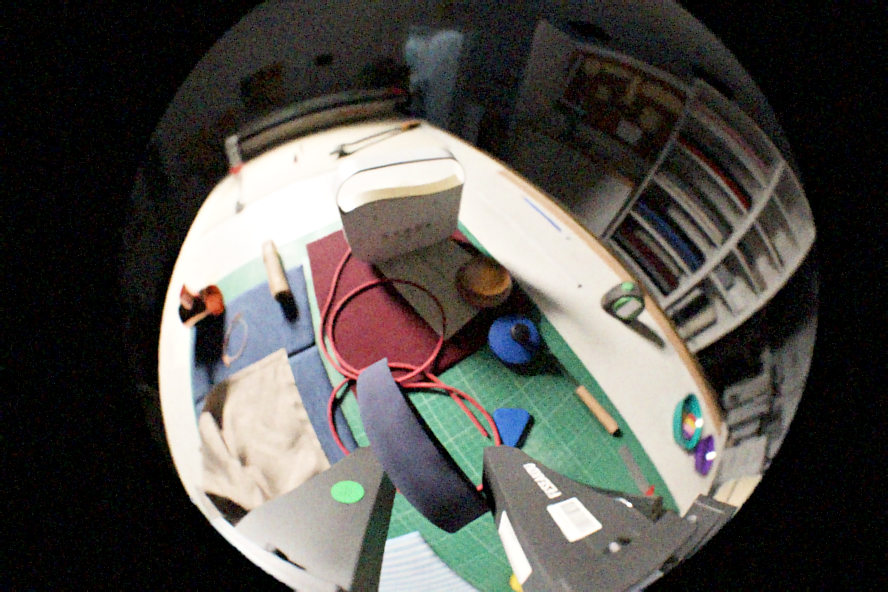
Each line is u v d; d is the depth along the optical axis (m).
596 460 0.172
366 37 1.101
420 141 0.630
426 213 0.264
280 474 0.096
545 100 1.449
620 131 1.171
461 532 0.114
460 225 0.372
